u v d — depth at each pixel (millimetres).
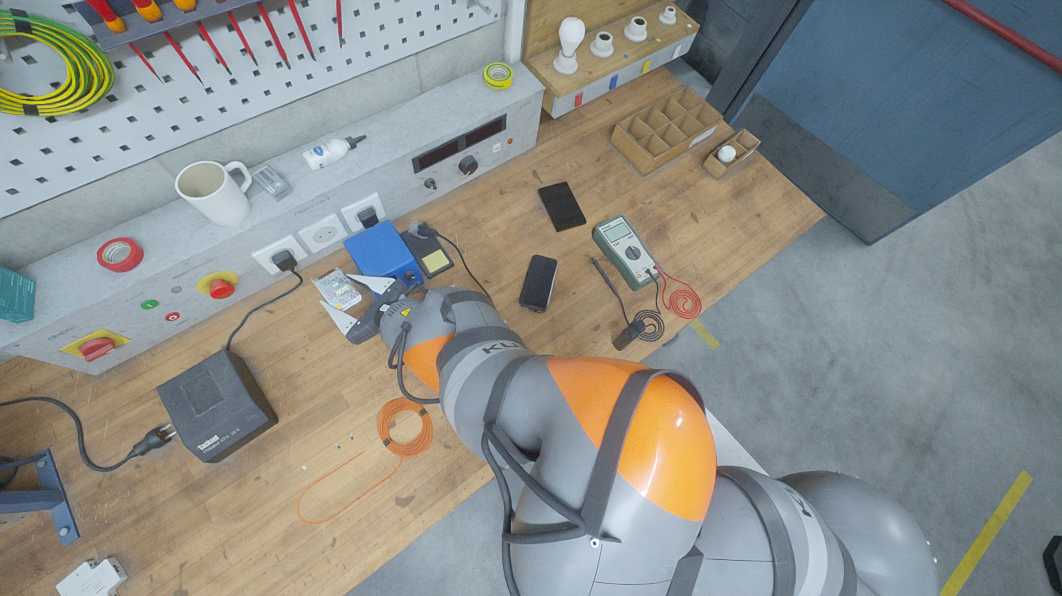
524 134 1077
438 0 777
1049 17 1366
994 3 1435
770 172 1200
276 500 773
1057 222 2469
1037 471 1863
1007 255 2333
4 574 693
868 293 2147
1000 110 1580
